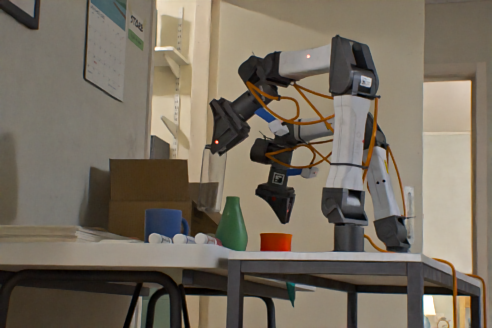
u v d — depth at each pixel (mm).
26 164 2404
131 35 3138
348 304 2708
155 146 4728
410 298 1682
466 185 9246
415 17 4047
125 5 3069
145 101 3269
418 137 3960
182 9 5069
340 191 1950
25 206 2398
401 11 4063
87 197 2776
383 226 2479
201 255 1786
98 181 2857
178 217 2083
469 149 9296
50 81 2542
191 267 1786
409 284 1686
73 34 2691
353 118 1970
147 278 1934
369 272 1714
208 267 1787
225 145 2284
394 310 3864
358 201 1976
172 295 1916
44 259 1853
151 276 1932
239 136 2280
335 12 4119
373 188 2528
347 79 1959
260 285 2422
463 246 9158
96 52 2829
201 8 4304
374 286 2693
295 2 4161
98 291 2597
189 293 2882
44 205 2502
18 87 2367
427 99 8057
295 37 4135
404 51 4032
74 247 1843
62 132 2612
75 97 2698
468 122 8912
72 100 2678
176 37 5063
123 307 3057
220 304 4004
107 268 1905
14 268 1996
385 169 2535
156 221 2062
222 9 4222
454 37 5536
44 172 2502
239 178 4079
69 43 2664
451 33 5544
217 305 4006
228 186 4082
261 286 2433
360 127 1981
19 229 1908
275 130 2180
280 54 2157
